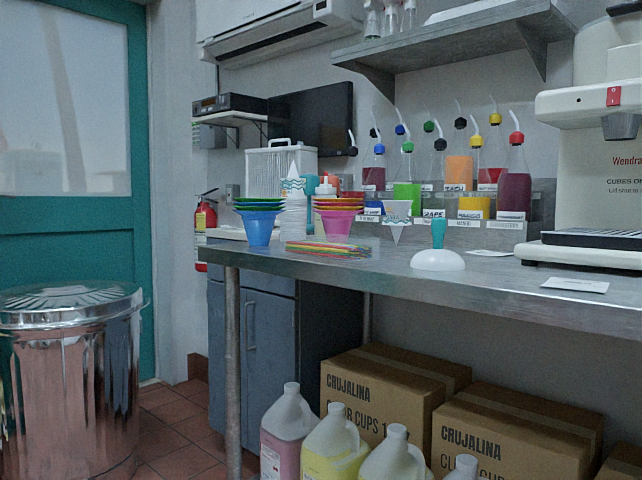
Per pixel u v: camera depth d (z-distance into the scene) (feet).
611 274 2.532
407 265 2.815
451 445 3.683
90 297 4.966
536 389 4.363
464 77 4.658
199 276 8.260
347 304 5.392
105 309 4.841
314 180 4.987
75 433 4.787
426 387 4.006
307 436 3.763
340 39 5.721
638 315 1.757
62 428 4.719
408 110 5.116
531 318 2.031
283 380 4.977
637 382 3.800
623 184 3.009
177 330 8.220
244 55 6.583
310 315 4.944
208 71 7.683
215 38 6.464
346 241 4.063
